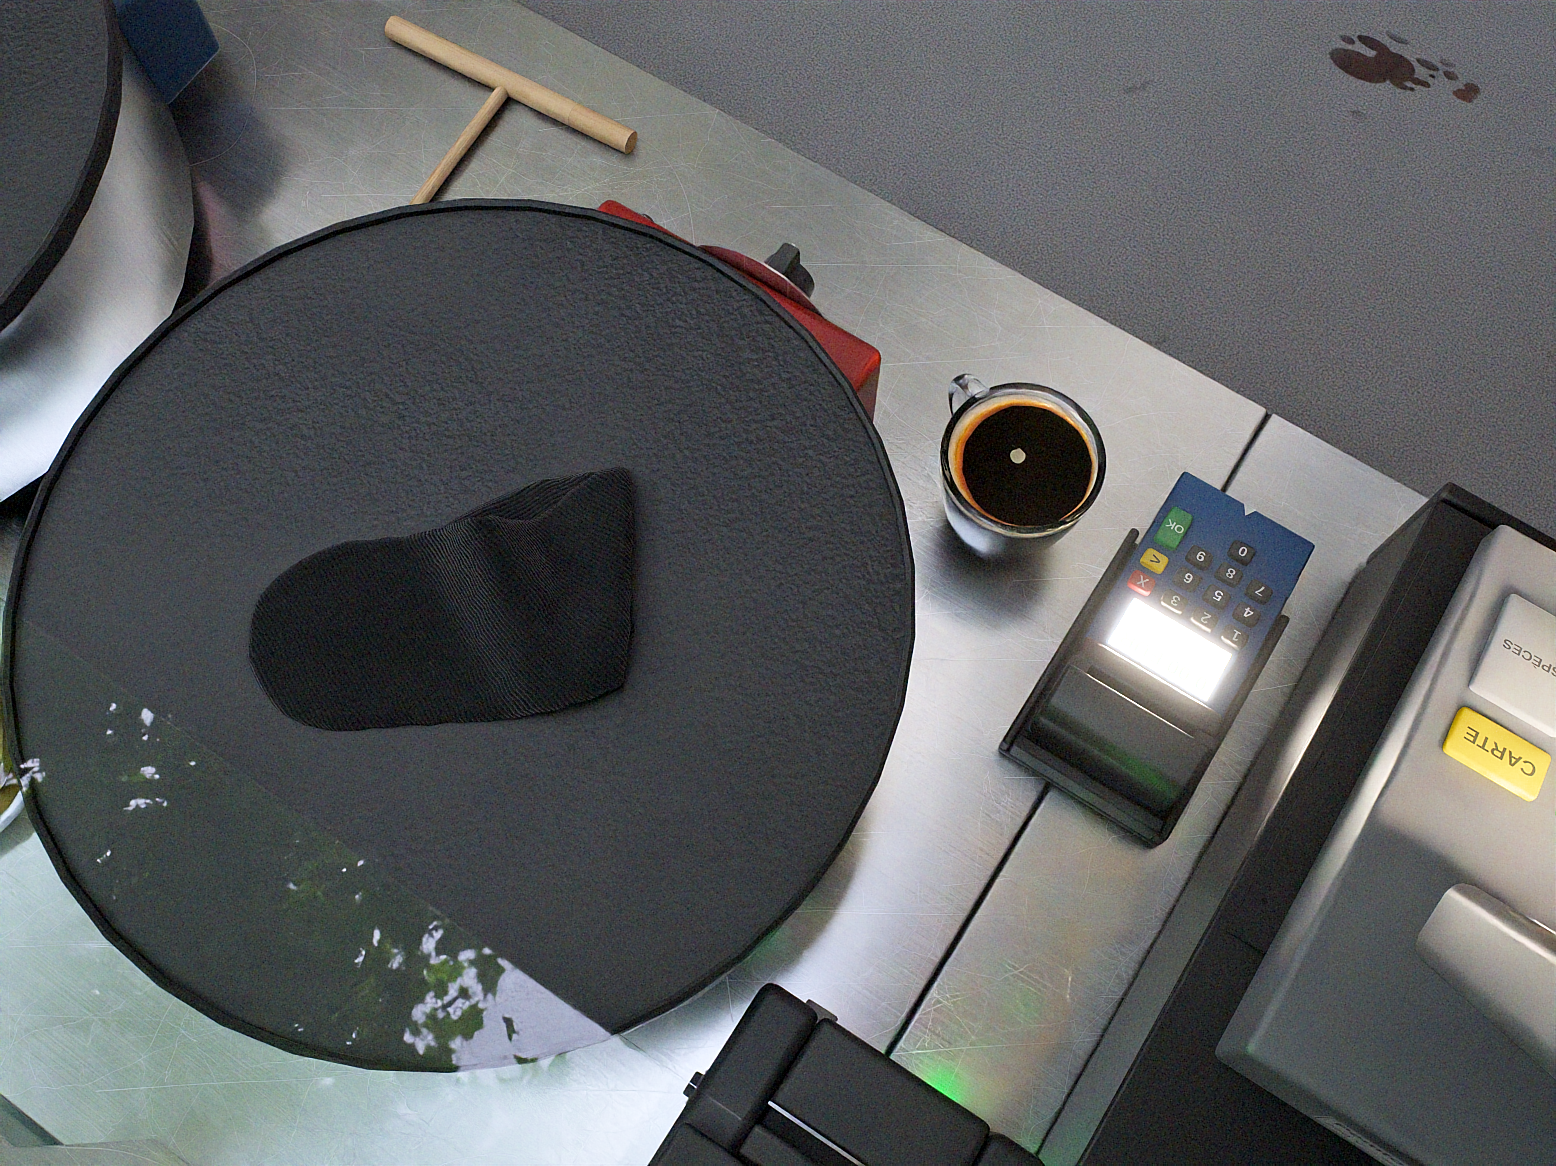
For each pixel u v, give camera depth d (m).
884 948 0.745
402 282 0.695
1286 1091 0.591
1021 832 0.767
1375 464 1.808
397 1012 0.585
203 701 0.628
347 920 0.597
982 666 0.794
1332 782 0.656
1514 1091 0.565
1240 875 0.645
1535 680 0.630
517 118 0.914
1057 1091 0.722
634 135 0.897
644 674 0.630
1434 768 0.609
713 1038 0.731
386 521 0.655
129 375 0.680
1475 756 0.609
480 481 0.661
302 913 0.598
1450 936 0.509
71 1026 0.735
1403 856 0.595
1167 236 1.918
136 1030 0.735
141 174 0.785
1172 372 0.851
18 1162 0.571
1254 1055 0.573
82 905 0.595
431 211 0.705
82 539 0.653
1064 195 1.940
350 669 0.629
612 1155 0.714
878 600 0.640
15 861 0.763
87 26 0.747
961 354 0.856
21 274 0.693
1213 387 0.848
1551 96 1.988
